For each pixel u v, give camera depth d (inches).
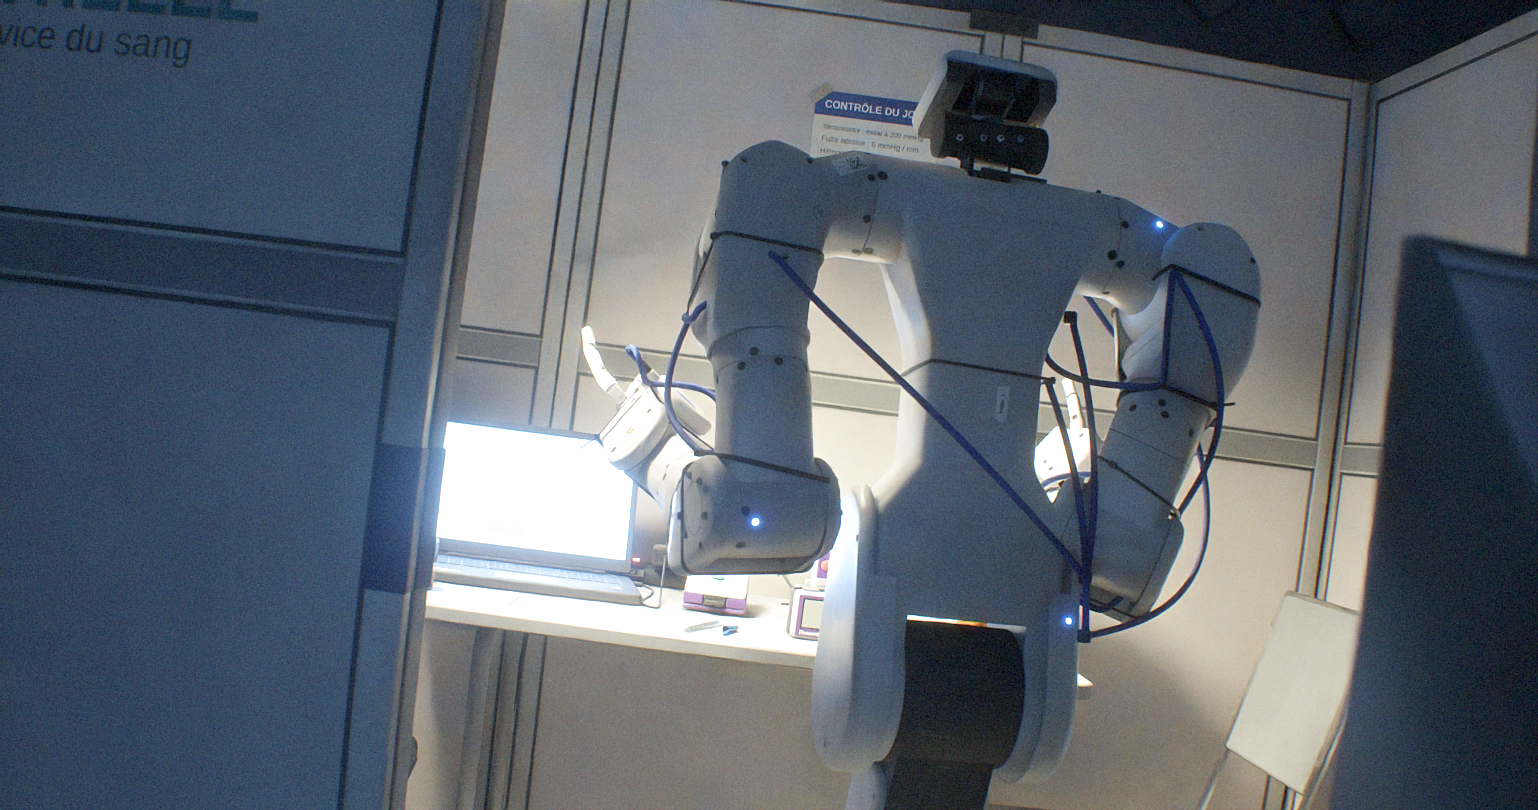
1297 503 108.20
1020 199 60.05
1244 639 108.02
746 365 55.21
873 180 58.81
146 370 46.86
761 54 106.87
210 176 46.92
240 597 46.82
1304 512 108.22
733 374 55.37
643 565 101.40
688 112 106.67
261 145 46.93
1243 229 108.13
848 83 107.09
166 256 46.67
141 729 46.76
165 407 46.85
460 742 105.89
